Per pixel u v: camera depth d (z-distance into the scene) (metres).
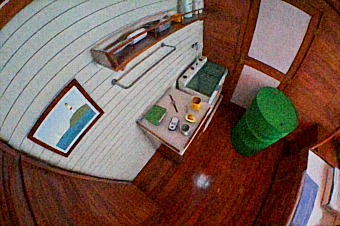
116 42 0.540
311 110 0.852
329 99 0.547
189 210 1.241
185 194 1.373
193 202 1.297
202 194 1.341
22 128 0.268
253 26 0.842
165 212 1.259
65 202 0.311
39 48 0.241
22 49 0.175
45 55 0.278
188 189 1.407
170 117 1.051
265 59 1.018
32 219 0.100
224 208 1.175
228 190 1.306
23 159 0.243
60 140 0.473
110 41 0.508
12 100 0.200
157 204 1.231
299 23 0.454
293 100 1.025
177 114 1.059
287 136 1.424
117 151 0.978
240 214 1.071
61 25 0.271
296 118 0.823
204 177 1.467
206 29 1.221
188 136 0.933
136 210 0.765
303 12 0.341
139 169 1.571
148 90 0.978
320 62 0.482
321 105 0.686
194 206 1.263
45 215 0.160
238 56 1.223
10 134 0.207
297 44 0.613
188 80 1.249
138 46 0.507
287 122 0.828
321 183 0.446
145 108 1.060
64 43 0.326
